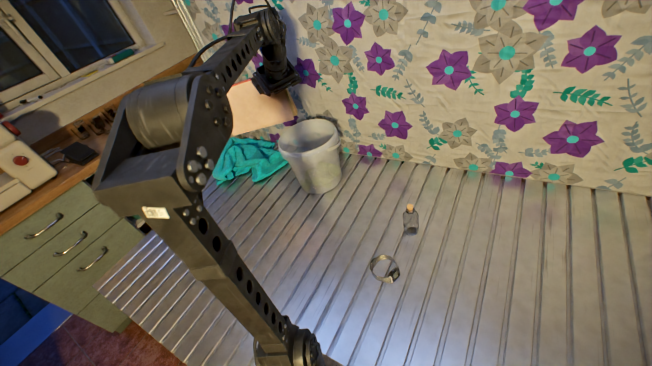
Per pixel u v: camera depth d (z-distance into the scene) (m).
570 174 0.731
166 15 1.977
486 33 0.611
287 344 0.407
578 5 0.515
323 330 0.632
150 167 0.224
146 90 0.258
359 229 0.810
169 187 0.212
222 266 0.280
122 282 0.880
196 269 0.279
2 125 1.143
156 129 0.257
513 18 0.572
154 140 0.264
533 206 0.731
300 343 0.431
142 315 0.774
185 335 0.706
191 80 0.257
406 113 0.841
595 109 0.610
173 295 0.798
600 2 0.499
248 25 0.539
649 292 0.540
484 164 0.833
